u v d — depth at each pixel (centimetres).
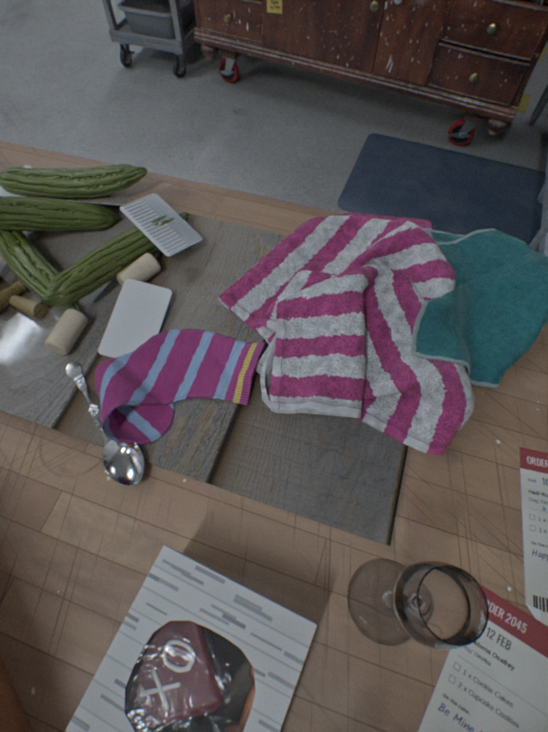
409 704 28.9
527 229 175.7
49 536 34.6
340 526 34.4
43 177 51.4
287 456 37.3
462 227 176.5
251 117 219.7
